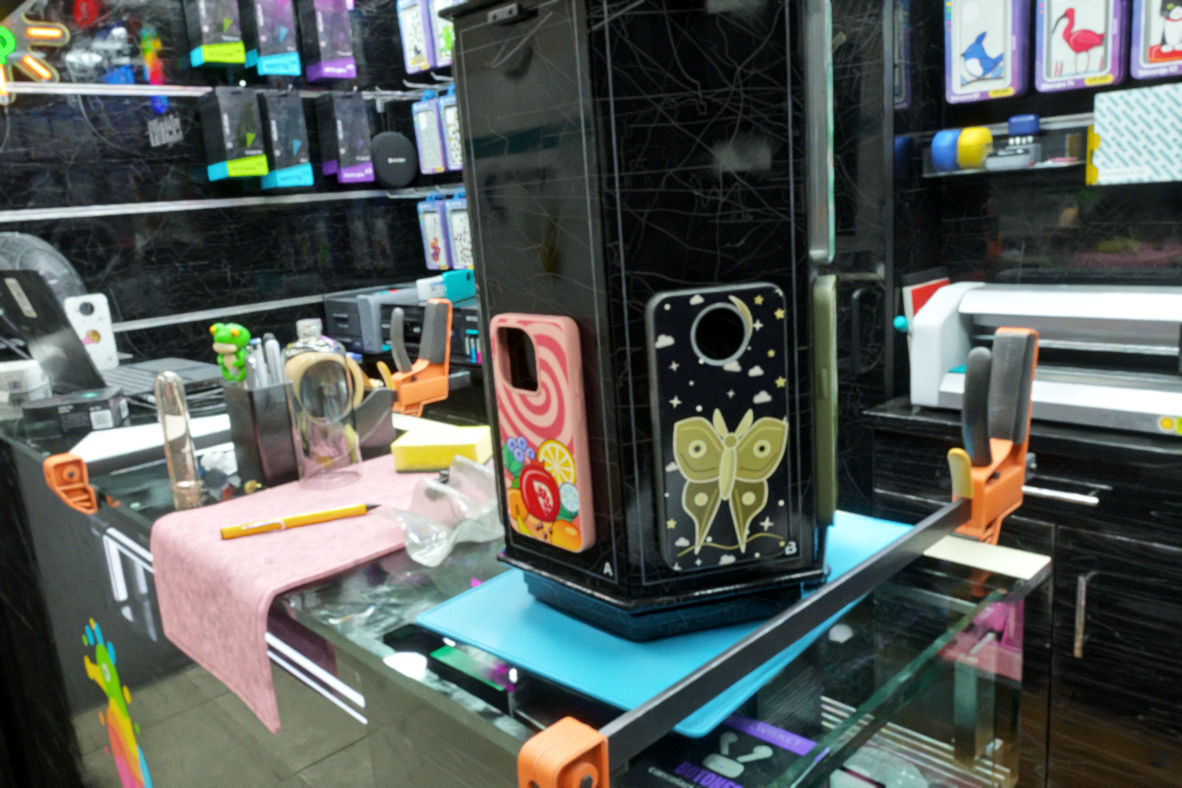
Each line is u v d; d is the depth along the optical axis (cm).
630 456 49.1
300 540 74.2
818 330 52.0
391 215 275.6
